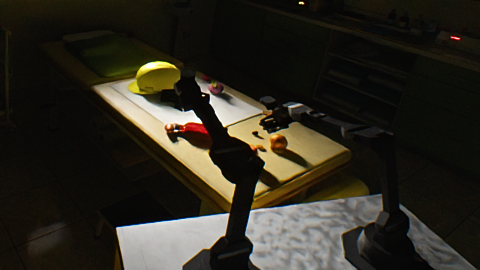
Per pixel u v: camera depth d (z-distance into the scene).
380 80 2.918
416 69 2.623
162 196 2.178
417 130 2.660
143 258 1.101
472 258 1.909
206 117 1.085
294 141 1.747
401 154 2.734
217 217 1.268
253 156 0.972
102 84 2.173
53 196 2.122
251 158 0.958
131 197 1.919
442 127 2.540
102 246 1.833
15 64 3.056
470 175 2.508
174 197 2.177
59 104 2.666
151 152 1.749
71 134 2.700
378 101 3.220
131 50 2.655
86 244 1.838
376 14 3.293
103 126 2.331
